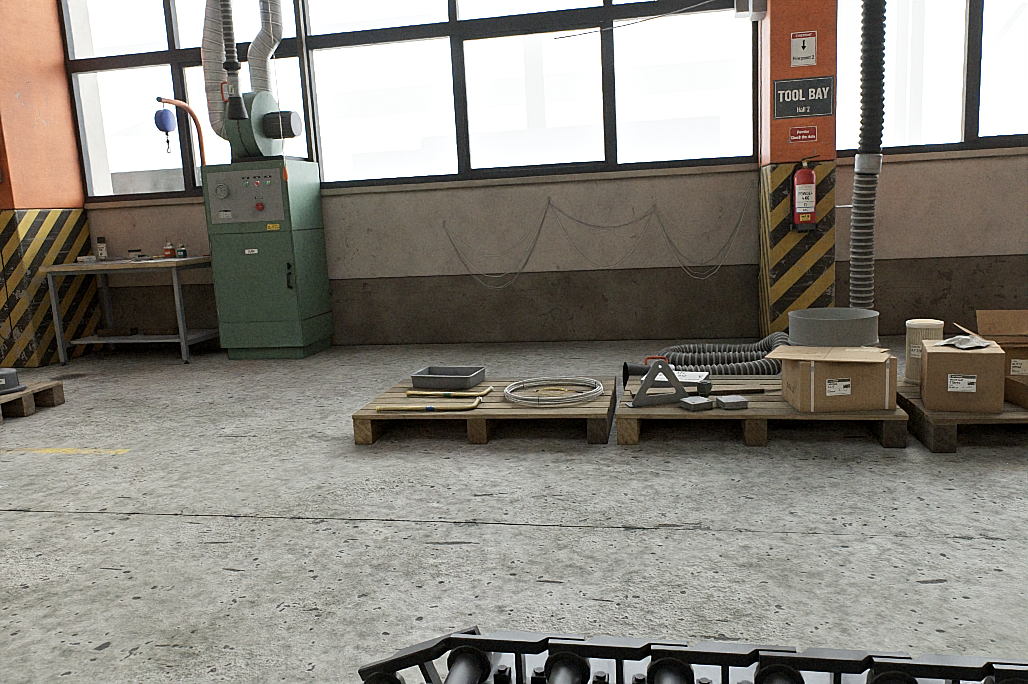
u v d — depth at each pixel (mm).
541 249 6215
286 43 6313
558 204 6130
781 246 5124
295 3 6126
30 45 6351
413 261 6433
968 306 5692
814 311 4031
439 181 6265
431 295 6453
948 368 3263
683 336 6118
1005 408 3287
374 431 3779
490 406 3775
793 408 3458
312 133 6305
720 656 1525
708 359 4882
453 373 4427
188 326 6928
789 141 5007
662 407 3593
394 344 6587
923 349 3447
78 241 6817
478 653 1622
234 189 5987
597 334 6245
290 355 6181
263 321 6150
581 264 6175
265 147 6088
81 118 6824
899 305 5780
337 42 6232
